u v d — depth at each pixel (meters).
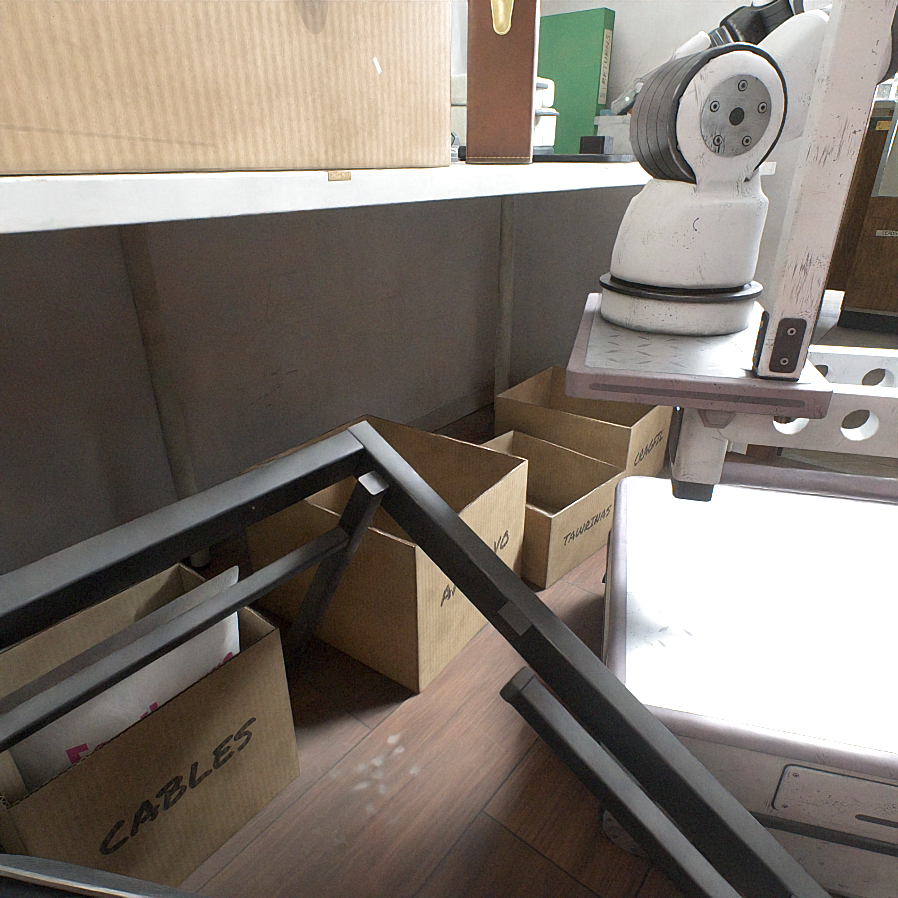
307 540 0.960
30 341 0.963
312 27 0.430
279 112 0.428
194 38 0.373
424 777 0.815
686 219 0.588
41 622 0.449
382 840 0.740
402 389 1.693
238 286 1.219
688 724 0.601
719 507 0.966
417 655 0.905
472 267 1.791
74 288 0.991
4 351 0.939
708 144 0.566
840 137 0.425
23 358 0.962
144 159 0.370
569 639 0.582
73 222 0.324
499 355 1.876
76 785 0.555
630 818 0.507
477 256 1.795
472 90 0.747
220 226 1.156
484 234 1.793
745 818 0.527
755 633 0.711
